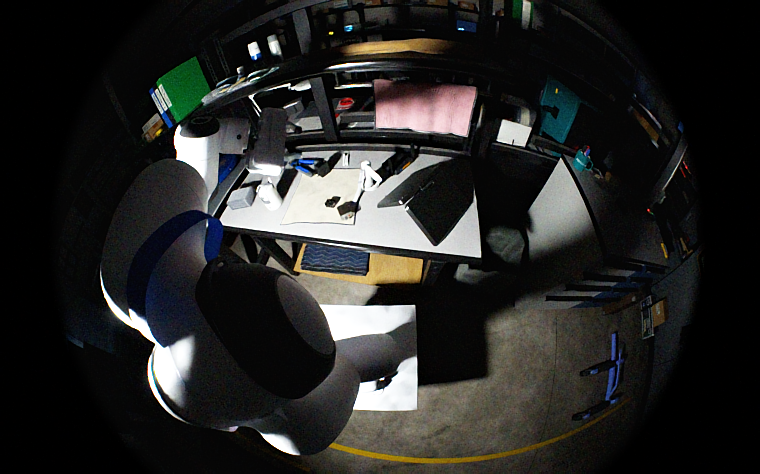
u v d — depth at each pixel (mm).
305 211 823
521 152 903
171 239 86
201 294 86
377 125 594
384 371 356
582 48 1018
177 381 70
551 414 725
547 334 1077
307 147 1028
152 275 71
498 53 491
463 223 726
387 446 850
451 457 742
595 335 932
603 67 1003
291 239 768
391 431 911
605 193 578
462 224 724
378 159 952
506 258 1246
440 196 697
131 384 757
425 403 996
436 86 443
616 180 575
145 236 72
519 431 736
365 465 769
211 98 533
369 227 754
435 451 791
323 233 759
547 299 879
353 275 1355
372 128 1118
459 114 499
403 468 738
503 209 1676
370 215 781
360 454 822
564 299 854
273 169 401
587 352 887
